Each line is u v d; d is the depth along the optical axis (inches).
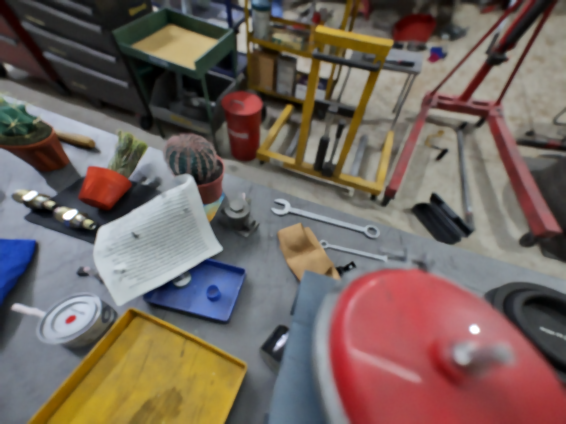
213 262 21.22
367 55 85.39
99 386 16.93
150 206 19.80
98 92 80.60
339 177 71.67
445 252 24.70
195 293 20.38
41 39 73.94
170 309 19.73
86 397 16.64
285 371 12.13
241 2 156.67
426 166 86.40
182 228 20.42
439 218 71.31
